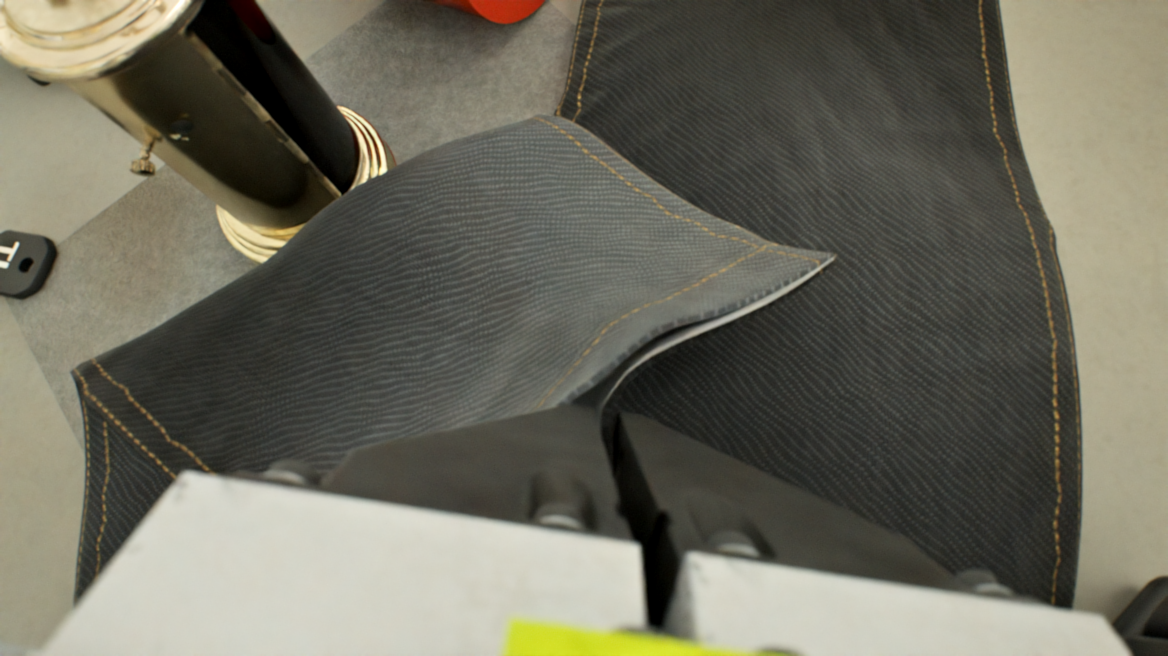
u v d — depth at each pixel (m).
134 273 0.248
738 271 0.166
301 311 0.190
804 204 0.199
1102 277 0.205
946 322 0.184
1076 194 0.213
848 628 0.065
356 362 0.181
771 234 0.198
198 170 0.191
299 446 0.172
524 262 0.181
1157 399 0.193
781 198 0.200
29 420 0.240
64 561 0.223
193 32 0.158
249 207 0.209
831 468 0.178
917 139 0.214
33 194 0.269
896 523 0.172
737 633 0.063
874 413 0.180
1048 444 0.174
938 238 0.193
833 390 0.184
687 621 0.066
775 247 0.172
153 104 0.166
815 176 0.203
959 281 0.188
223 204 0.210
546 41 0.254
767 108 0.215
